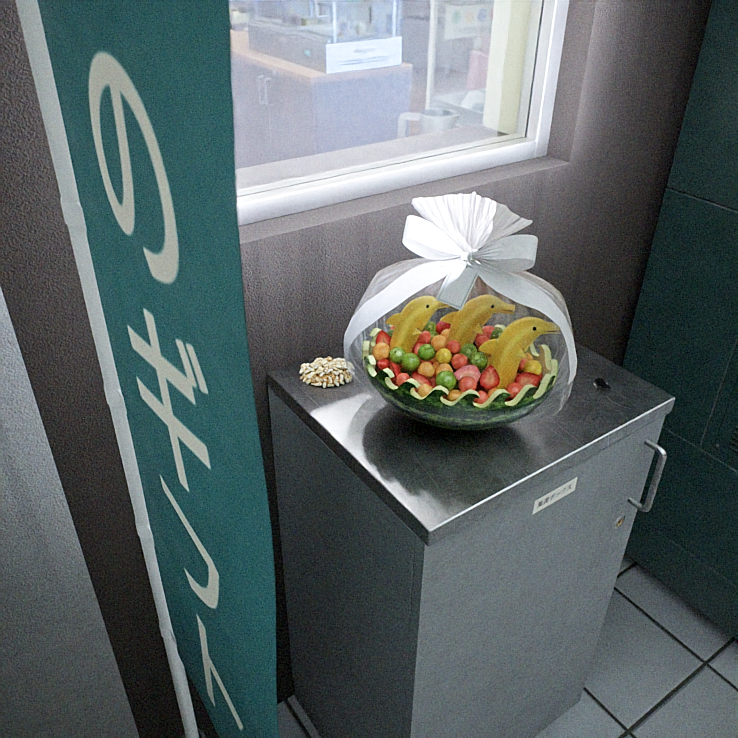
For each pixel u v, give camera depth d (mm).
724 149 1386
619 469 1123
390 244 1186
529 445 1001
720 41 1330
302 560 1293
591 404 1086
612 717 1616
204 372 508
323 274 1132
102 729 1321
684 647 1772
